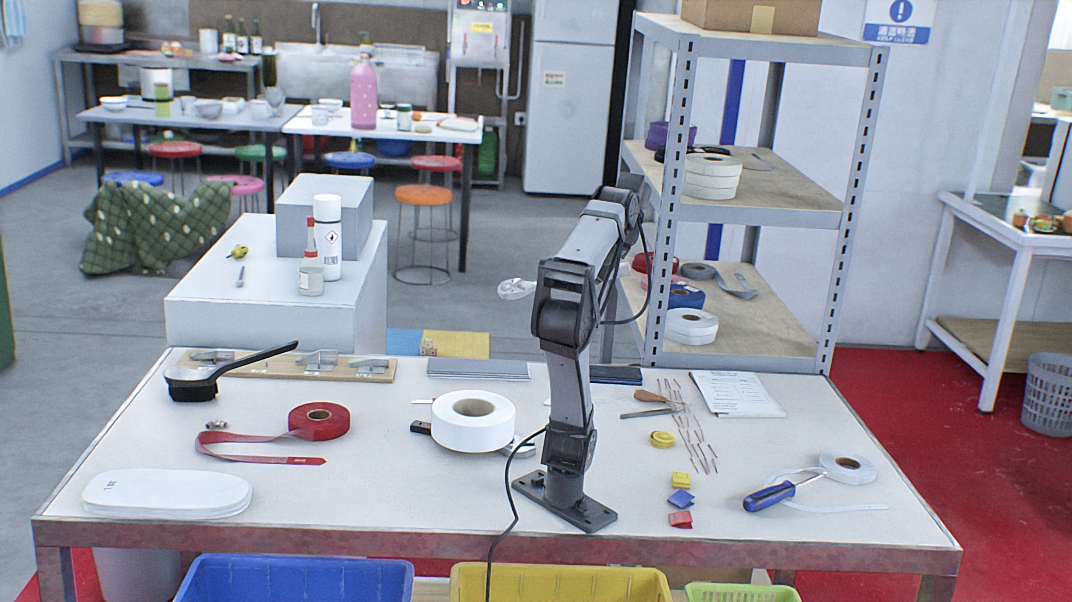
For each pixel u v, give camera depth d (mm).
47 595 1552
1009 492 3348
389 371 2071
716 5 2153
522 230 6058
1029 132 7519
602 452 1821
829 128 4229
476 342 4277
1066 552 3017
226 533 1524
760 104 4181
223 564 2112
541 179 6837
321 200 2249
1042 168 7086
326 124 4965
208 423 1800
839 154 4272
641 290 2632
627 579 2166
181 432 1788
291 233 2449
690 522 1610
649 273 1626
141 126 7239
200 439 1746
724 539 1574
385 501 1613
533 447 1790
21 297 4454
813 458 1853
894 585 2795
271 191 5014
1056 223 3783
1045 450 3668
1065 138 4093
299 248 2464
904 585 2799
